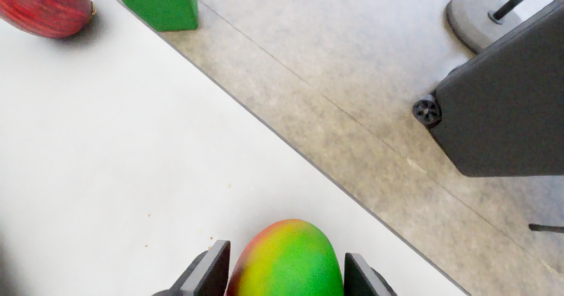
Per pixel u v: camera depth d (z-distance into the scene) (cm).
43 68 17.6
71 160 15.2
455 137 92.5
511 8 127.6
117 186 15.0
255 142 17.6
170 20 102.2
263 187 16.3
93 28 19.8
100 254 13.4
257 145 17.6
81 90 17.3
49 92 16.9
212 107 18.3
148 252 13.8
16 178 14.4
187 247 14.1
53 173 14.8
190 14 101.7
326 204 16.5
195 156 16.5
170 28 106.4
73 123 16.2
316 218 16.0
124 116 17.0
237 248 14.5
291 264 7.2
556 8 60.6
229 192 15.8
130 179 15.3
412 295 14.8
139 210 14.6
